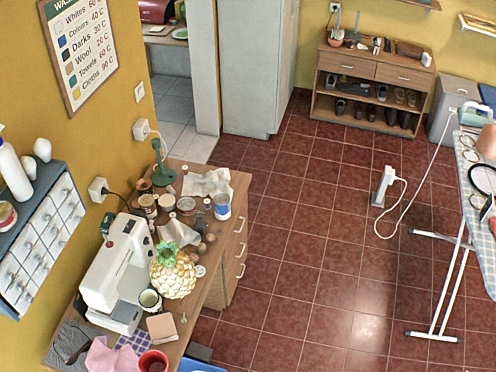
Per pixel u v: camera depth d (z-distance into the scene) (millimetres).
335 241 2660
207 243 1743
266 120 3208
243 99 3119
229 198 1779
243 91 3062
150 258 1580
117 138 1774
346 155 3235
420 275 2452
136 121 1914
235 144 3327
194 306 1531
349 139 3373
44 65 1170
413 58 2909
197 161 3194
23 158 1066
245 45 2756
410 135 3312
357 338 2180
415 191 2960
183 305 1534
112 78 1608
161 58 3968
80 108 1419
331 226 2746
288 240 2673
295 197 2930
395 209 2841
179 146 3319
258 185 3013
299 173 3096
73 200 1231
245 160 3197
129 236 1414
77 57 1315
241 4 2522
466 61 3014
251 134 3361
